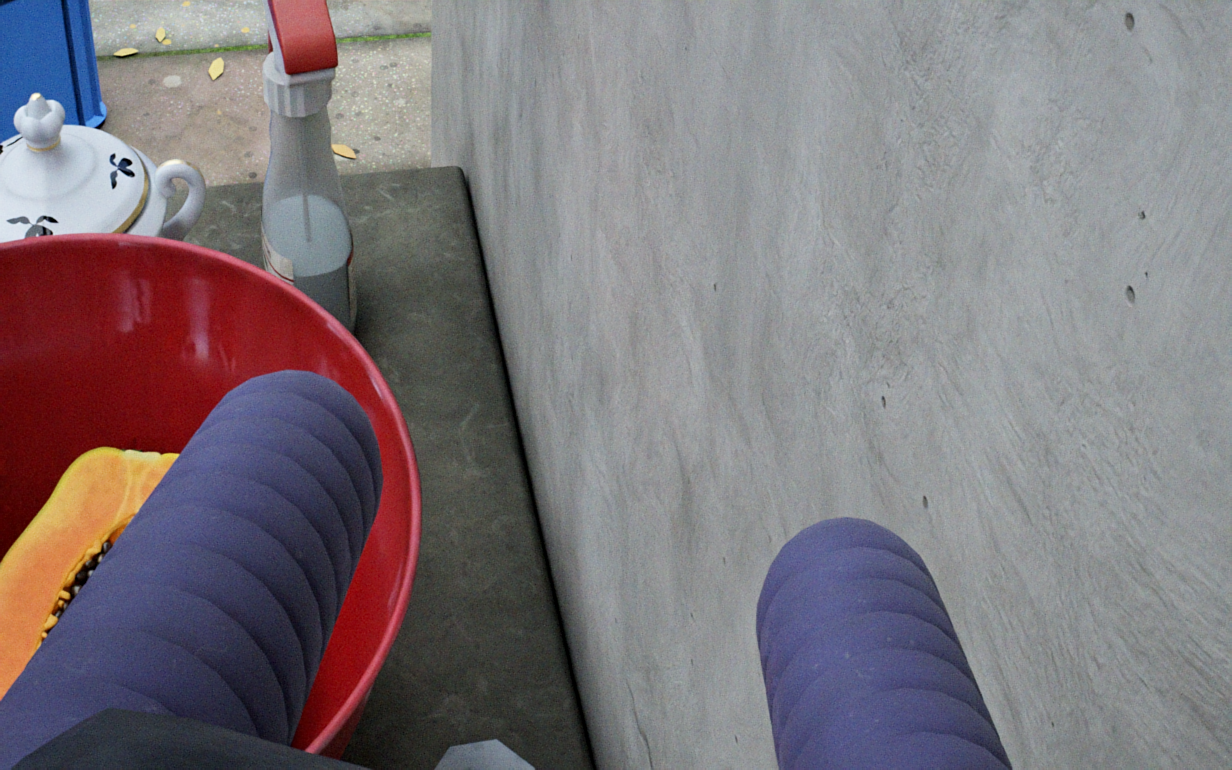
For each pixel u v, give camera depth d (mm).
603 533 592
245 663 89
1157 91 198
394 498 580
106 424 658
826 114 319
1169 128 196
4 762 70
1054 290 229
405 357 811
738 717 419
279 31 679
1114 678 217
